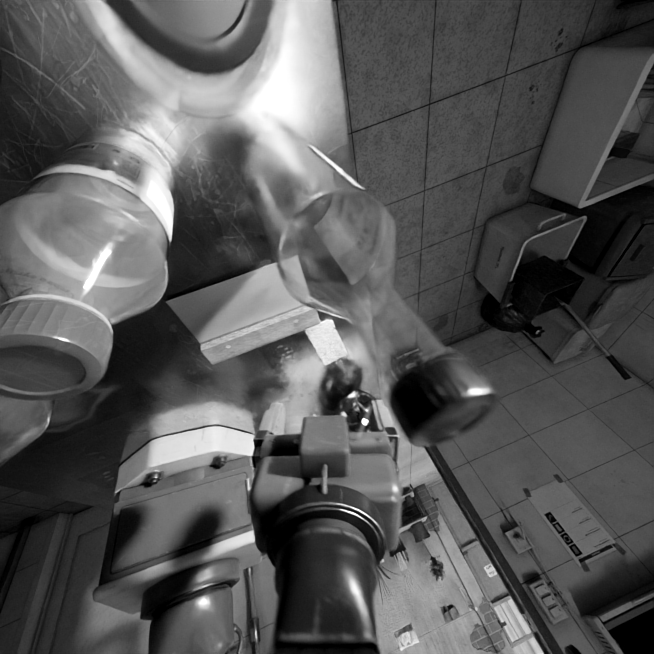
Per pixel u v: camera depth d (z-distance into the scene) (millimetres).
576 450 1604
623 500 1435
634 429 1617
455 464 1673
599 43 1039
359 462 190
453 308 1894
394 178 1154
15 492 1693
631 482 1473
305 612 123
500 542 1421
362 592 129
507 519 1471
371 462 189
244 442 531
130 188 151
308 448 175
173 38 56
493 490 1559
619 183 1259
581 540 1371
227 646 386
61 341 90
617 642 1115
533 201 1486
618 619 1146
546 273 1406
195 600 387
